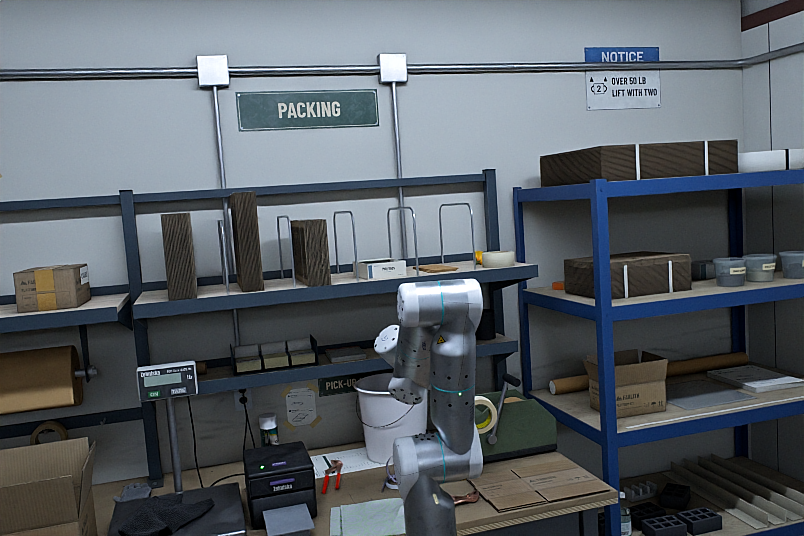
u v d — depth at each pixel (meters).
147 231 2.436
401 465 1.620
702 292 2.418
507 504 2.031
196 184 2.470
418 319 1.532
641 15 2.918
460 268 2.414
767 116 2.965
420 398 1.842
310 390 2.633
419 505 1.634
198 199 2.476
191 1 2.425
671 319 3.059
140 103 2.402
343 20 2.575
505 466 2.340
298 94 2.546
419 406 2.432
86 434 2.425
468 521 1.960
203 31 2.443
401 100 2.657
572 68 2.814
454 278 2.265
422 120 2.685
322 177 2.593
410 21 2.646
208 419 2.536
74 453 1.991
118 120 2.386
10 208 2.254
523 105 2.797
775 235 2.981
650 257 2.462
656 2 2.933
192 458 2.530
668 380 2.874
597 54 2.871
